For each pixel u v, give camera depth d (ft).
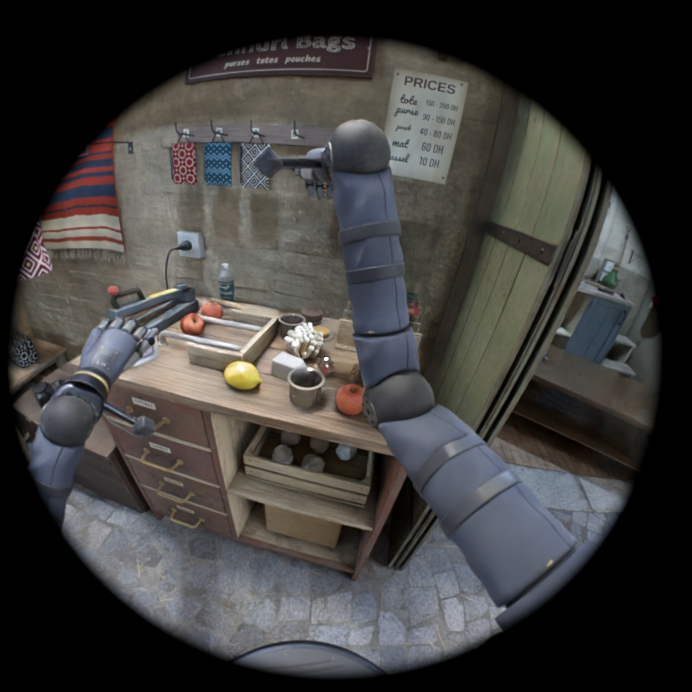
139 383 1.969
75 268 3.697
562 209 1.227
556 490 4.520
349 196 0.968
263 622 2.697
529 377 1.625
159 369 2.131
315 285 3.138
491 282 2.095
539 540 0.632
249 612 2.765
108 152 2.676
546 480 4.702
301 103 2.274
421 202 2.521
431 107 2.100
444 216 2.535
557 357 5.743
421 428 1.006
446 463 0.858
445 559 3.488
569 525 3.929
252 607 2.815
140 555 3.056
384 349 1.096
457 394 2.369
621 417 4.261
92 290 3.850
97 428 2.996
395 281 1.052
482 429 1.901
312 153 1.349
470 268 2.700
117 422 2.418
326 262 2.993
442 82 1.971
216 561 3.189
